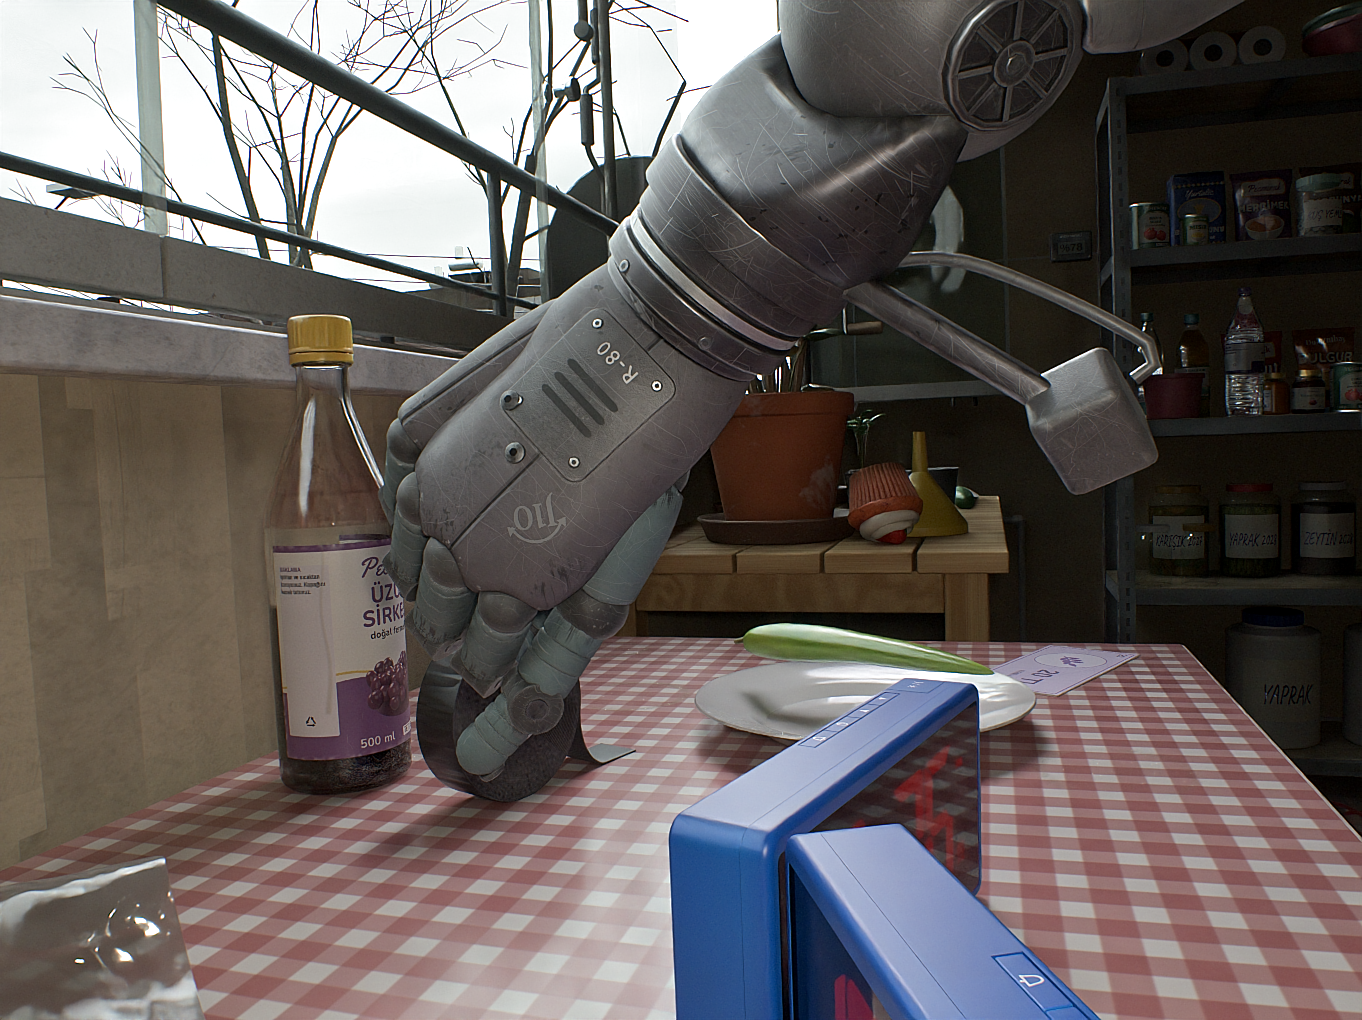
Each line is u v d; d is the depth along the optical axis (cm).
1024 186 282.5
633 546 28.9
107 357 46.5
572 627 30.0
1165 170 271.7
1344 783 247.6
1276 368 255.1
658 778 50.1
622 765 52.4
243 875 39.8
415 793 49.1
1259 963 30.0
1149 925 32.8
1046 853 39.0
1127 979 29.6
